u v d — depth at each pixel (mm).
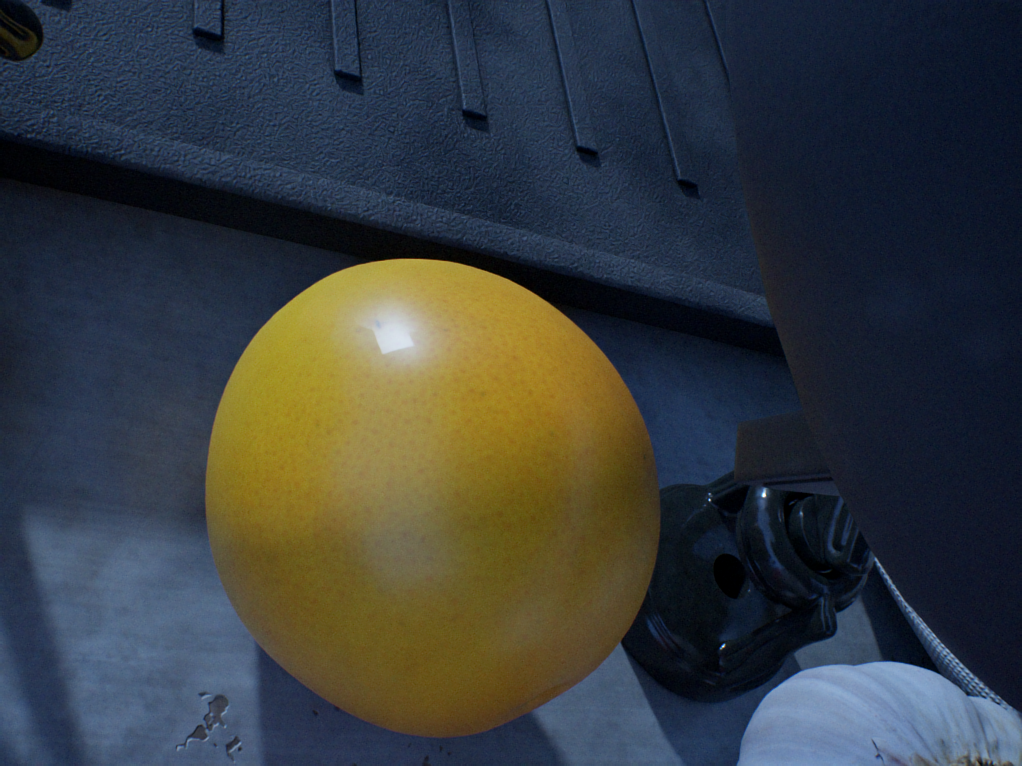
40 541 174
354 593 145
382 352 151
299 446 149
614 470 153
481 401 148
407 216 215
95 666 170
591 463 151
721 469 264
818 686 160
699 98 320
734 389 279
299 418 150
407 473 144
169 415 196
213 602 185
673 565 225
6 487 174
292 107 236
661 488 251
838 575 213
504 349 153
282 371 156
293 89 238
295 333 159
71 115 185
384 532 143
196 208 204
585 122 284
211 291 212
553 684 158
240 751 176
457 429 145
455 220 221
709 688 223
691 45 332
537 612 147
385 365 150
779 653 212
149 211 212
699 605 223
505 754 201
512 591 146
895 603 276
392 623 145
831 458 51
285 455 149
